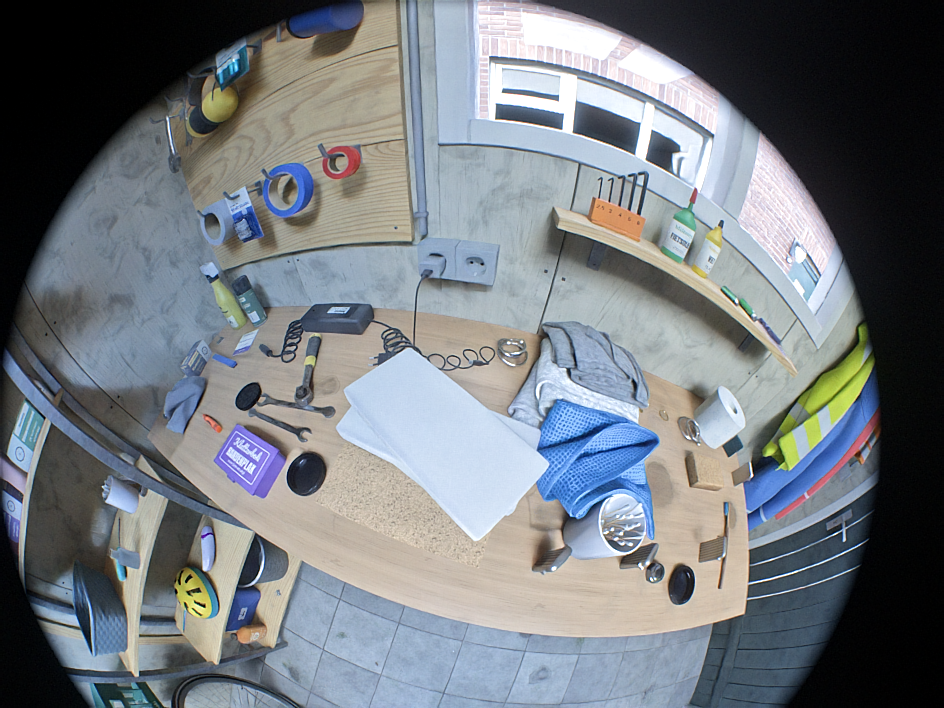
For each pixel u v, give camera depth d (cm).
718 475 29.1
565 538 29.0
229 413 42.2
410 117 17.3
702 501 30.0
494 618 25.6
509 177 24.6
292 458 37.0
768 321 16.5
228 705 49.6
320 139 19.5
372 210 33.3
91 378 18.5
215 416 42.1
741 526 25.3
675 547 27.0
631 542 20.3
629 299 34.8
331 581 101.3
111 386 25.5
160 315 35.8
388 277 48.4
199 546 58.8
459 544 30.3
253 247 41.7
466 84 10.5
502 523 31.8
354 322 47.6
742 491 29.0
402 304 54.3
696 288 19.1
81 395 15.7
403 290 50.7
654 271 27.6
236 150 16.5
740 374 30.4
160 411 44.5
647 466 34.5
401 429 29.0
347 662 80.8
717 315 25.5
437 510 32.5
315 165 24.4
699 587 22.3
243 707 53.2
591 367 32.4
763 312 16.4
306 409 41.0
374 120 17.0
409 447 27.8
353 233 38.1
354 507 32.8
